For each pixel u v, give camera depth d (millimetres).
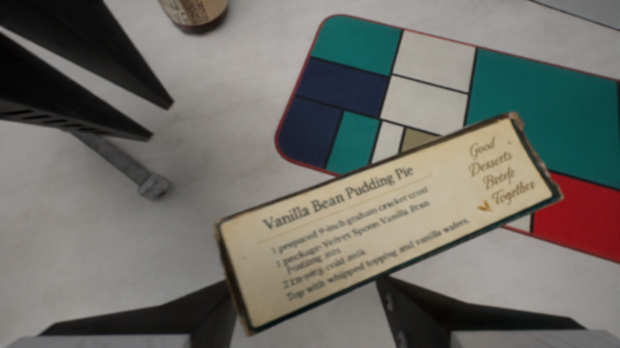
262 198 270
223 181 276
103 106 85
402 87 309
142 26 343
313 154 283
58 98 77
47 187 275
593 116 295
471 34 336
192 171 280
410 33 334
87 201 270
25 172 281
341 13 348
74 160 285
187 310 78
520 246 253
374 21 341
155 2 356
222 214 265
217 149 288
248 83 314
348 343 229
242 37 336
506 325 70
